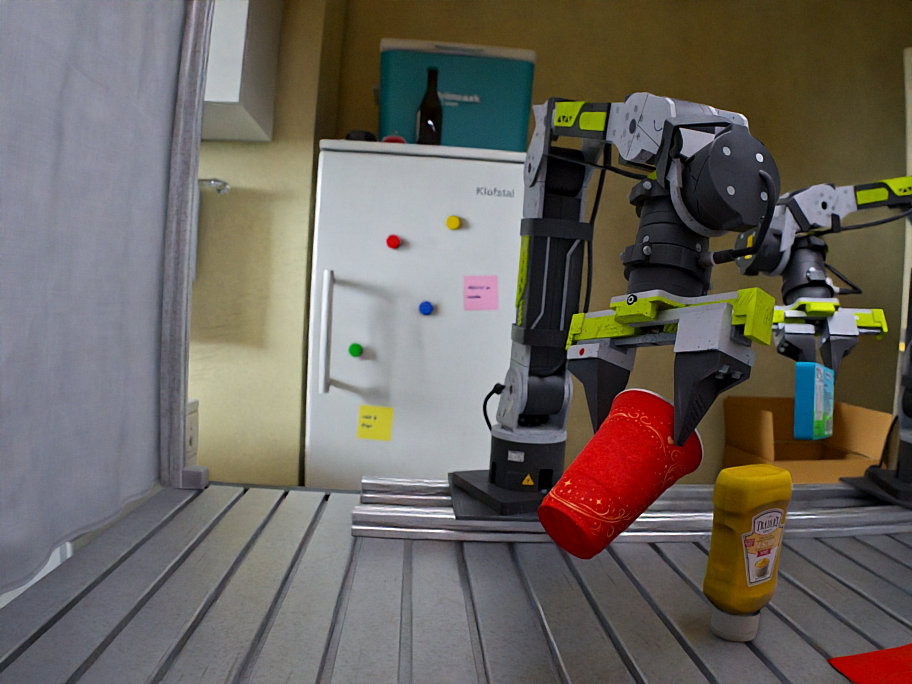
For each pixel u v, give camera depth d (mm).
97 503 657
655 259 451
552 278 732
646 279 457
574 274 733
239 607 518
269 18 1371
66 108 557
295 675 424
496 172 1402
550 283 733
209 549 637
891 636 485
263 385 1558
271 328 1551
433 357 1416
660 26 2023
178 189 816
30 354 518
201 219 1521
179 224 819
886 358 2164
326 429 1406
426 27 1963
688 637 503
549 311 738
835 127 2095
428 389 1419
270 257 1541
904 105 2114
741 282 2097
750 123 2068
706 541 738
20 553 497
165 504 763
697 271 448
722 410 2119
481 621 527
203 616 517
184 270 817
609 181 2040
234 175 1521
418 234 1397
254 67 1290
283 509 788
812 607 553
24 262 499
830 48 2077
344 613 550
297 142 1529
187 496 803
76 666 395
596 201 710
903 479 834
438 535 716
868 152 2111
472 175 1398
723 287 2093
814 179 2099
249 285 1541
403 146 1387
